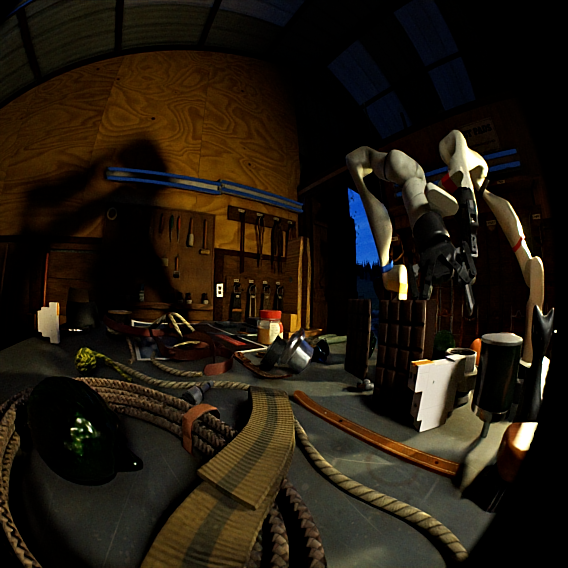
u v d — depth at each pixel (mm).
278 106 2670
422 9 849
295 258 746
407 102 2576
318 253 2610
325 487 118
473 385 134
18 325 1257
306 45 2487
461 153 274
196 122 2133
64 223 1531
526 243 333
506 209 258
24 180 1265
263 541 67
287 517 83
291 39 2351
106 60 1591
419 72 1852
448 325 983
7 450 57
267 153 2540
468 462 67
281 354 371
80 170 1587
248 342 640
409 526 56
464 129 693
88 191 1639
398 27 1459
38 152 1324
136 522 81
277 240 2556
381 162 445
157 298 1946
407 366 188
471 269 190
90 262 1661
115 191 1766
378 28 1716
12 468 57
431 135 1005
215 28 1977
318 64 2899
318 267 2602
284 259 2588
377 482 107
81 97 1508
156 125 1933
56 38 901
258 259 2436
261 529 74
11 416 74
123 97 1746
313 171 2995
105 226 1702
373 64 2382
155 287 1910
